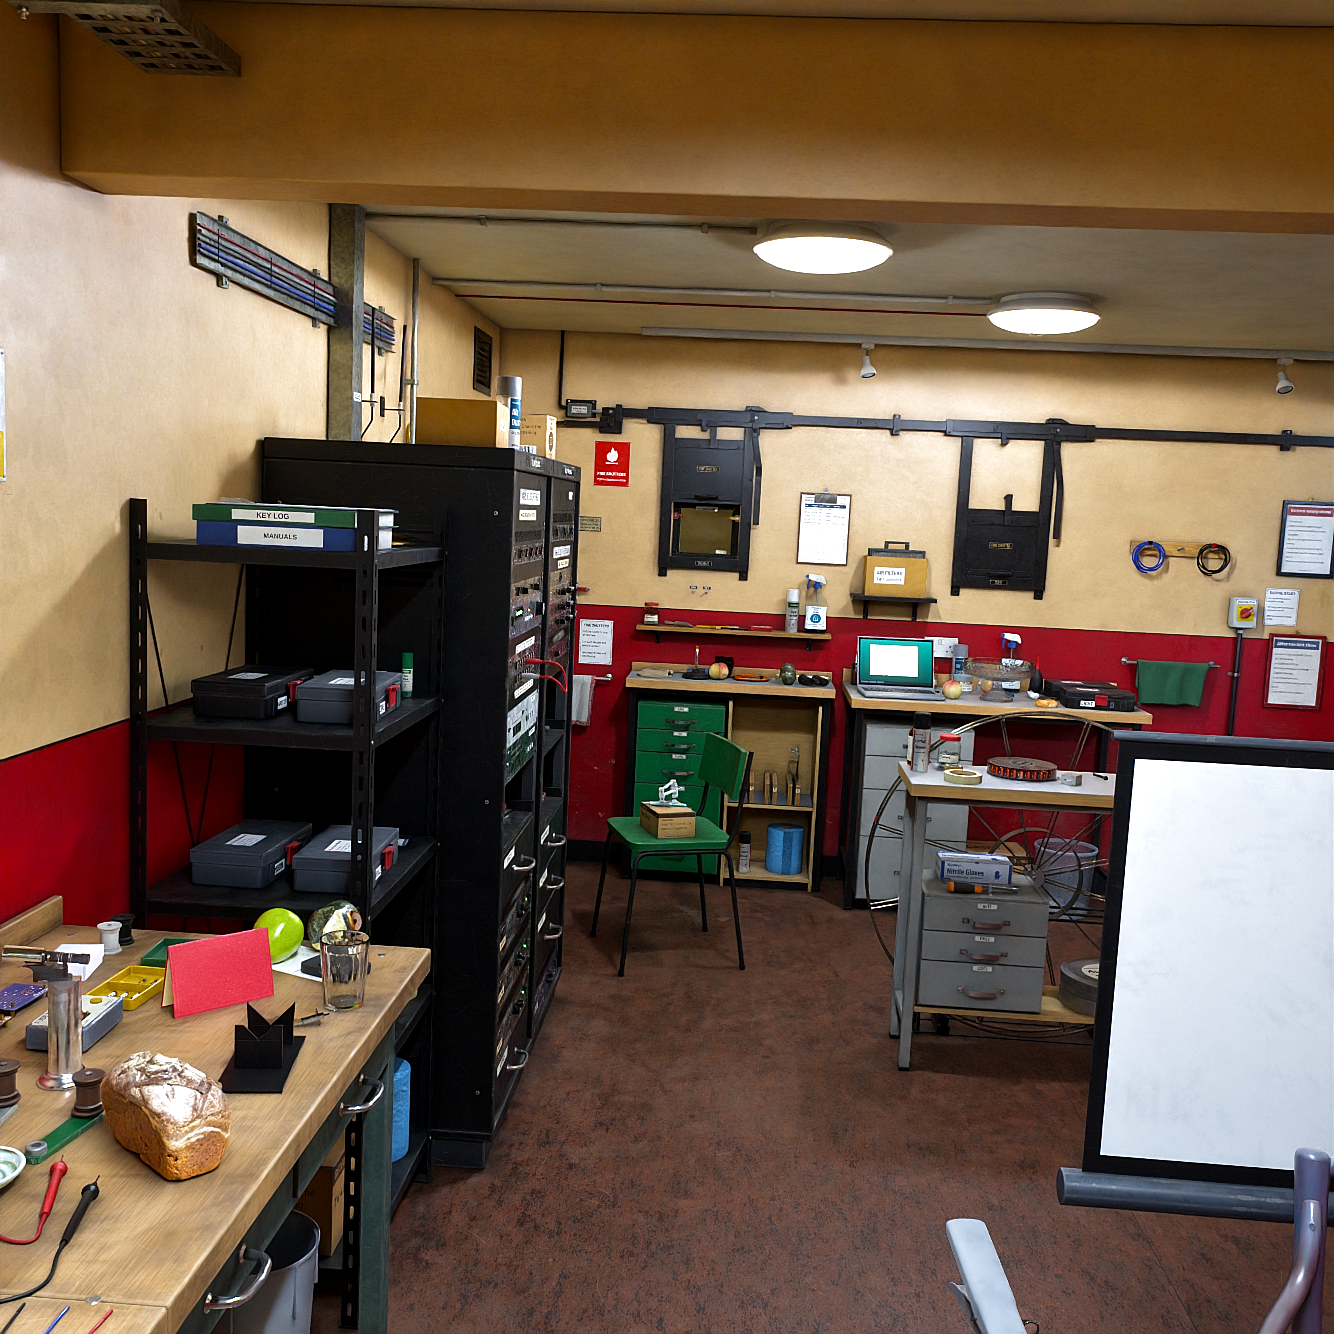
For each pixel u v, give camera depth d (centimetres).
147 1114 142.9
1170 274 393.2
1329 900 193.4
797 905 554.4
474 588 305.6
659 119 207.0
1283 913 194.0
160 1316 119.7
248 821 285.8
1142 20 199.9
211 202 272.7
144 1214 135.9
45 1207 134.4
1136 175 203.3
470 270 440.6
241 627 300.9
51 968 162.8
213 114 211.4
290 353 323.0
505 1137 340.0
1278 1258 301.0
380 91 209.3
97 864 238.9
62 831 225.8
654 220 351.5
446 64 208.2
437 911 310.4
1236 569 573.9
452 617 306.7
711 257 398.6
